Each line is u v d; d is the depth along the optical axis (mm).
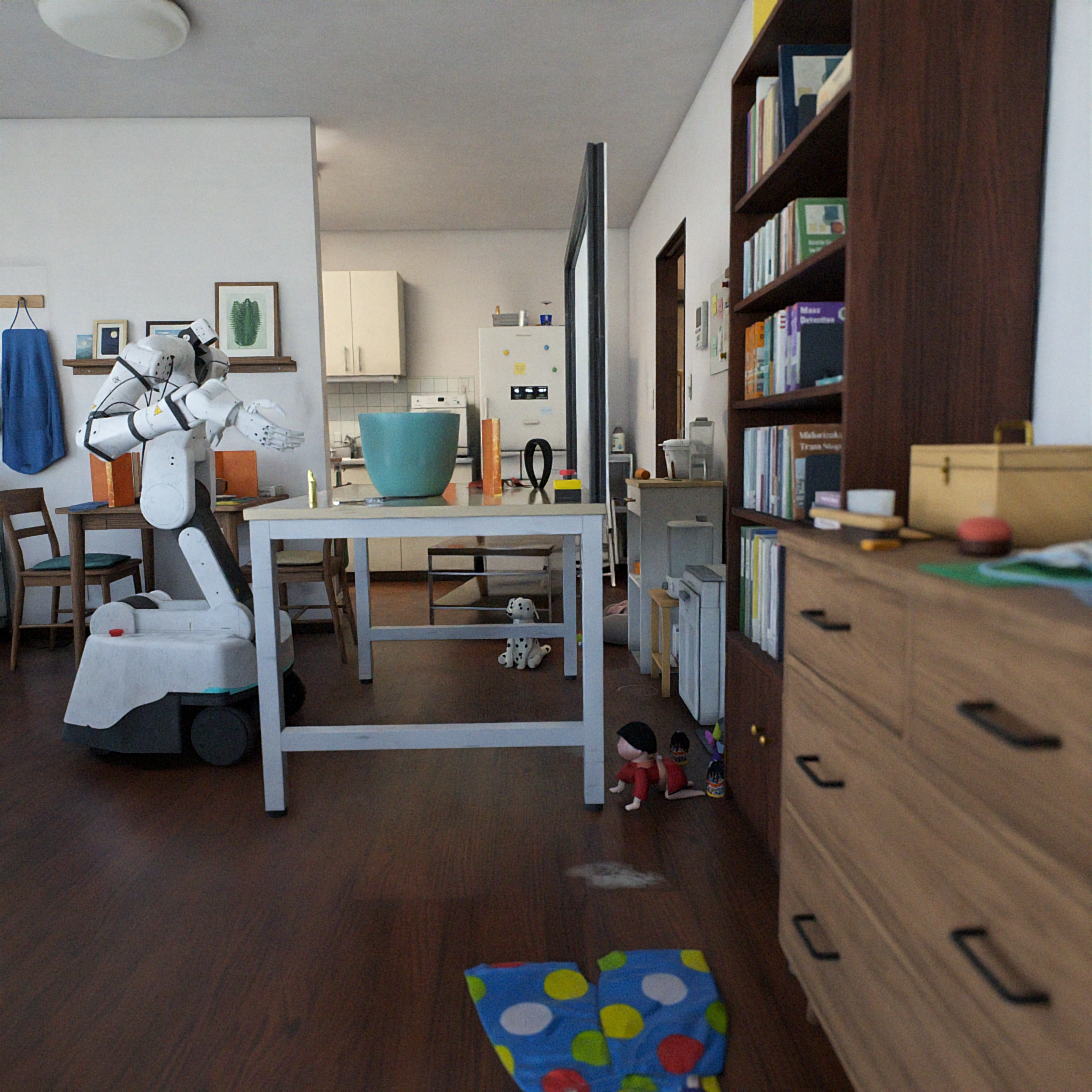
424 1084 1290
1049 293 1363
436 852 2025
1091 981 643
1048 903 695
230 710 2557
